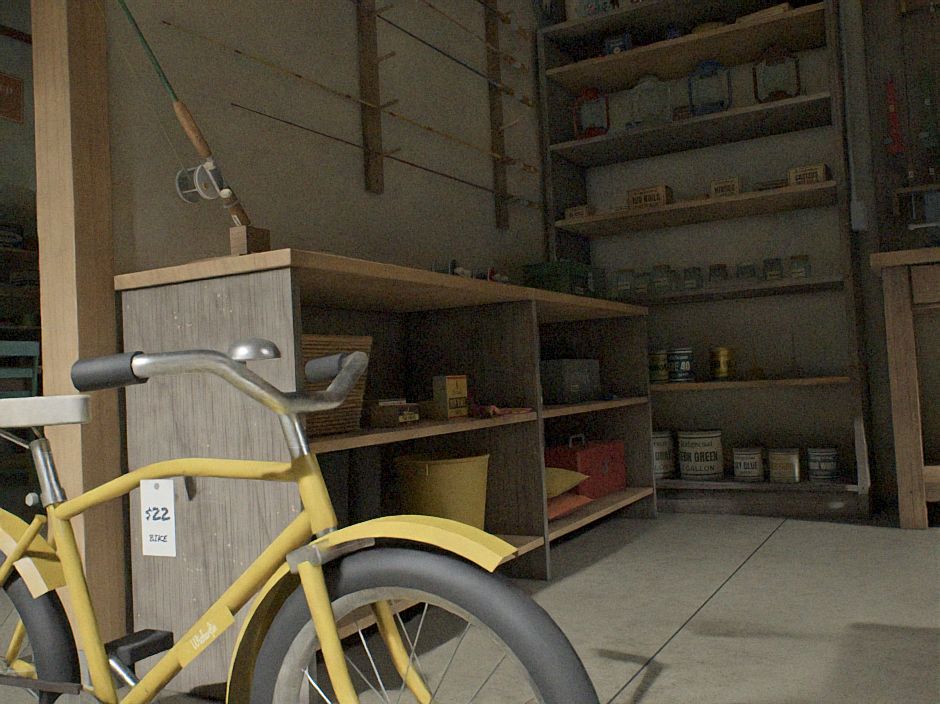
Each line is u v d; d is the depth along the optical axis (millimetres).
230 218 1976
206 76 1940
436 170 2816
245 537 1515
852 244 3068
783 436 3462
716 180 3284
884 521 2894
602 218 3431
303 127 2177
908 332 2747
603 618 1923
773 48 3225
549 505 2505
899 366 2758
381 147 2504
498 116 3204
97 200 1660
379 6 2583
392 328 2498
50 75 1648
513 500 2358
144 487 965
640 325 3207
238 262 1517
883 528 2776
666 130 3338
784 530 2830
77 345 1601
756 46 3361
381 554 824
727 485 3176
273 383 1488
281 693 876
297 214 2185
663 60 3459
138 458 1653
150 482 961
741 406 3544
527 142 3471
